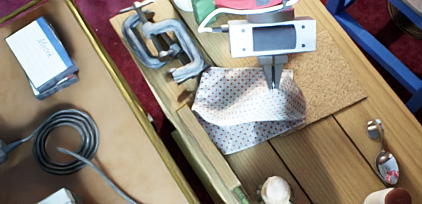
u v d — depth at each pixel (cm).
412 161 81.6
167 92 86.7
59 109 70.1
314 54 88.0
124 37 89.0
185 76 83.4
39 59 69.2
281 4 61.7
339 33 89.5
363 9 153.3
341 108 84.6
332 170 81.4
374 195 75.5
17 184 66.8
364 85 86.1
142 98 145.7
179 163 139.1
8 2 157.6
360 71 87.0
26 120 69.7
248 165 82.1
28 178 67.0
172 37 90.1
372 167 81.6
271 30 64.7
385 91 85.7
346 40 89.0
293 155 82.4
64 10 75.3
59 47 69.7
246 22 66.7
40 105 70.4
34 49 69.7
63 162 67.6
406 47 148.8
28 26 70.9
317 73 86.8
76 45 73.3
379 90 85.7
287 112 77.3
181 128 84.5
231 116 78.8
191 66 83.2
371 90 85.8
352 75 86.5
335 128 83.7
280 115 78.3
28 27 70.9
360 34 127.5
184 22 91.3
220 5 61.6
